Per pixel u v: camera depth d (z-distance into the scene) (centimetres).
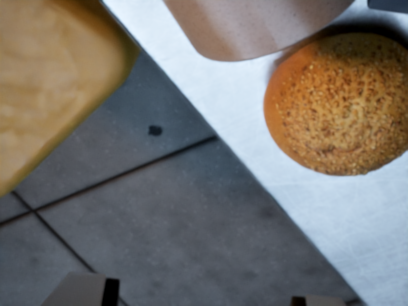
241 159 43.3
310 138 37.4
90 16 65.2
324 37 38.0
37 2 63.9
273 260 130.4
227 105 41.0
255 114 41.2
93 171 120.9
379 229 45.8
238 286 135.2
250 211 123.7
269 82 38.4
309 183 44.0
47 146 73.7
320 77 36.1
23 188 124.3
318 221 45.8
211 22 29.0
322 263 130.0
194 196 122.6
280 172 43.6
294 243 127.5
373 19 37.1
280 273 132.3
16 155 74.7
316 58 36.4
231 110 41.2
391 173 43.1
